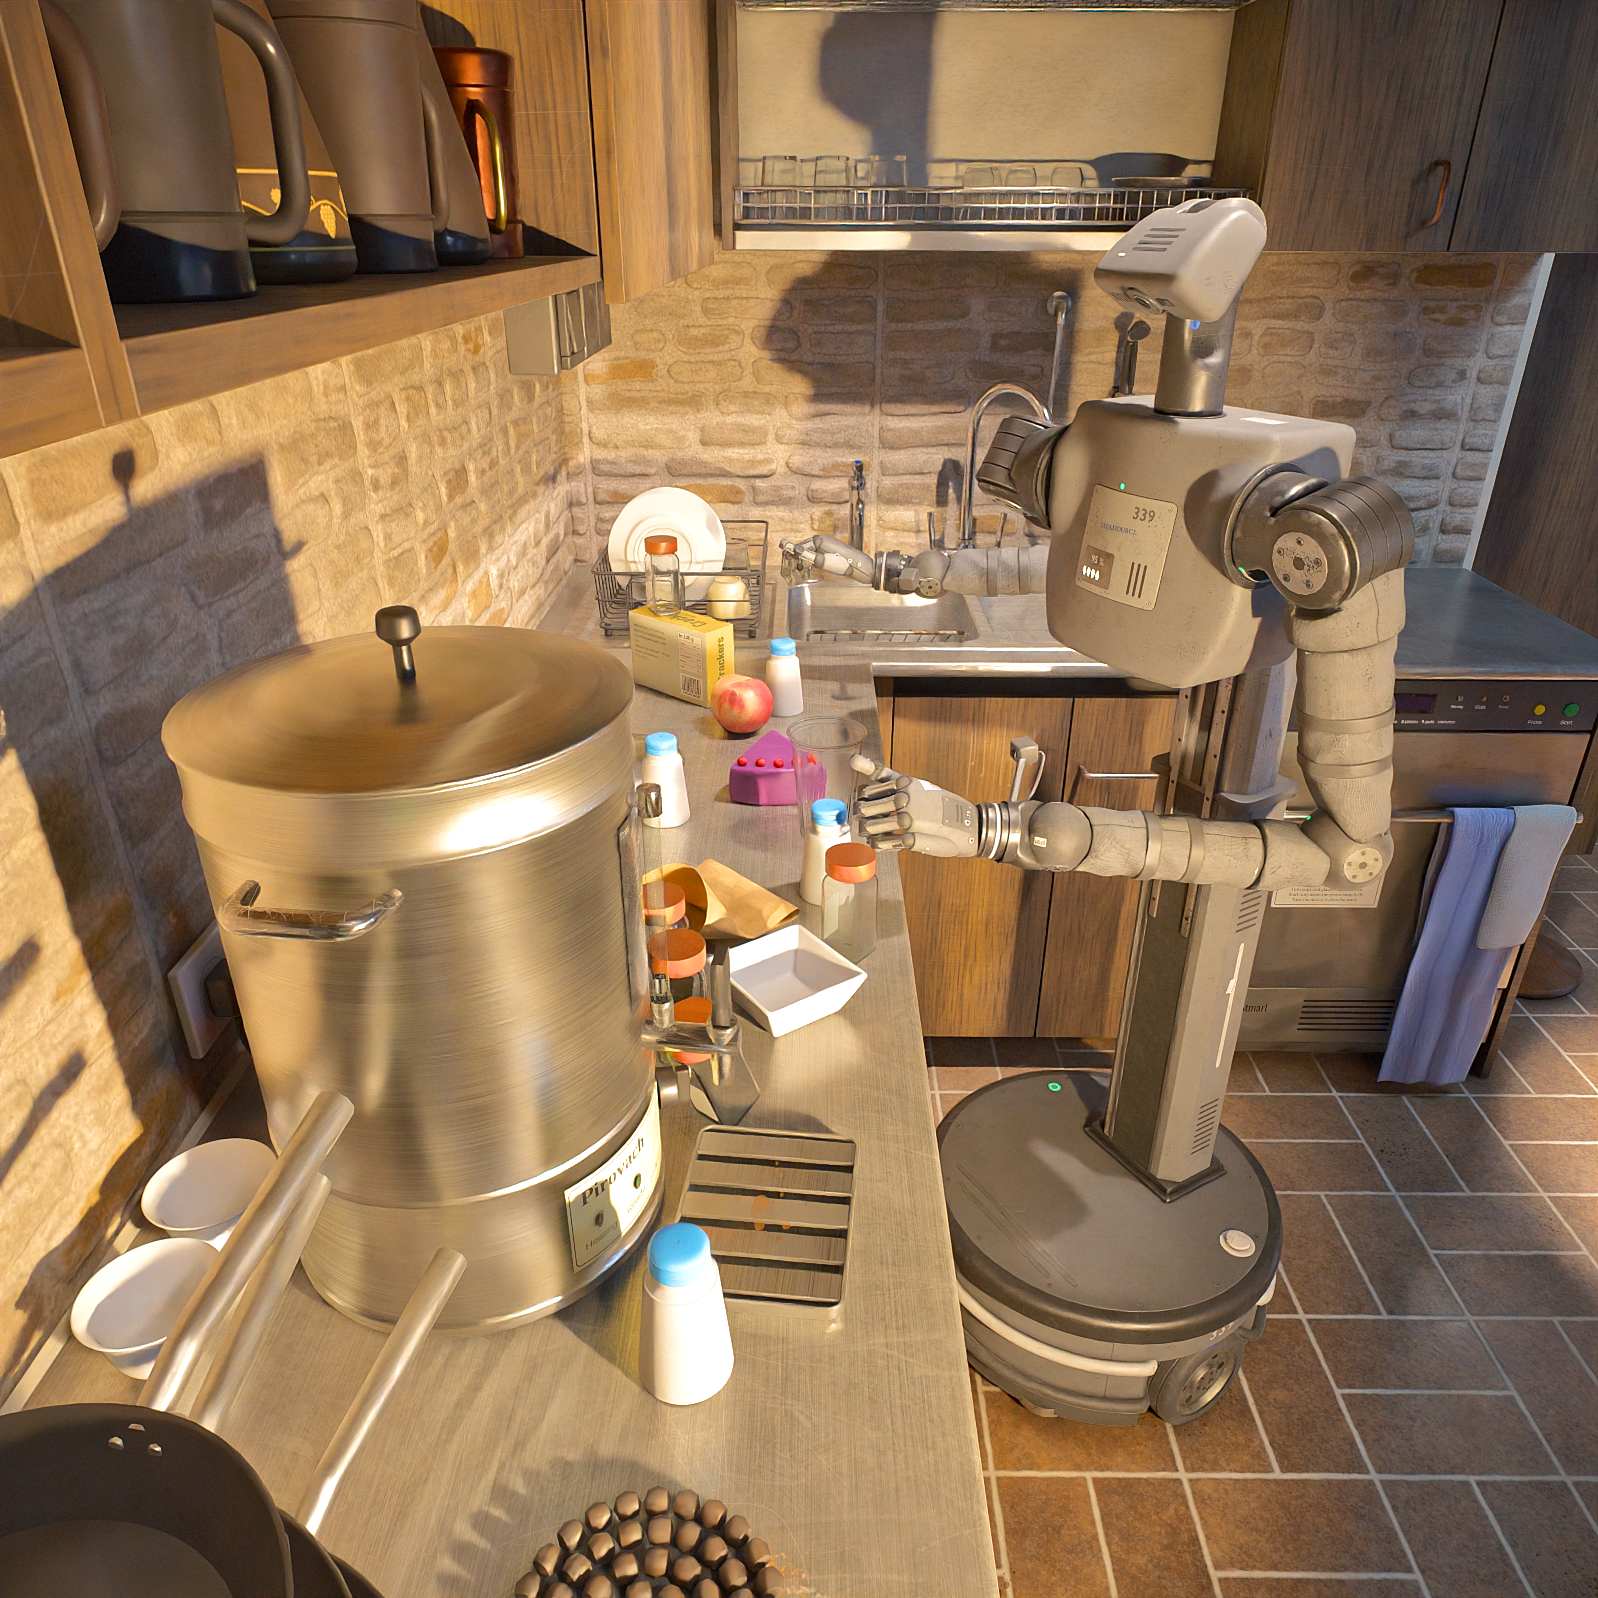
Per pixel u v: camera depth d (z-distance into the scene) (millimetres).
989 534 2499
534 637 794
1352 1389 1755
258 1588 448
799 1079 1016
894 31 2079
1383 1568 1522
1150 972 1666
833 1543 661
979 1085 2369
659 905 1053
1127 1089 1769
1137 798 2107
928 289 2282
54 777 782
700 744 1663
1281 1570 1519
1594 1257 1980
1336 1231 2029
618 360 2344
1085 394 2370
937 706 2029
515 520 2005
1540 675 1976
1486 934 2146
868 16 2069
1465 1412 1722
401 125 648
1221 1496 1607
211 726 653
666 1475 696
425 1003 655
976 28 2076
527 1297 775
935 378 2352
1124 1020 1739
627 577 2140
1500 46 1841
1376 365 2342
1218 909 1539
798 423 2399
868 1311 801
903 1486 690
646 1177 838
